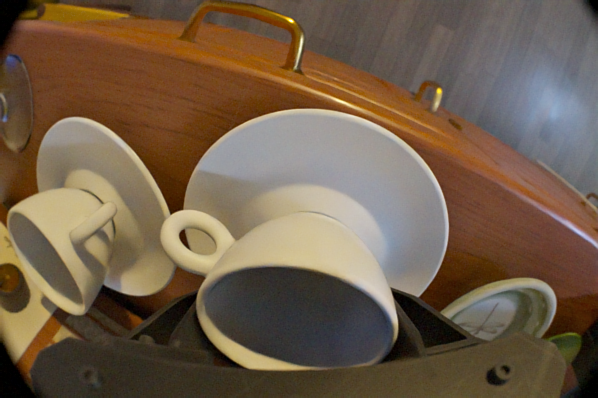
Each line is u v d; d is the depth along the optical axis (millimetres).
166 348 51
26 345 108
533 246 134
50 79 123
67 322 143
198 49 118
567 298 149
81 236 94
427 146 120
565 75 768
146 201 140
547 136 892
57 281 123
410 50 857
